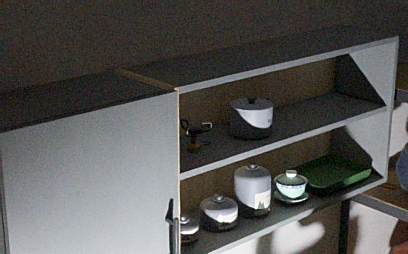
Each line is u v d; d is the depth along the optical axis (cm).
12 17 176.0
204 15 216.1
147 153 177.9
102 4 191.9
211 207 215.1
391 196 275.5
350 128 260.5
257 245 257.9
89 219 171.0
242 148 208.7
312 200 236.6
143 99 173.1
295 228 270.2
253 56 212.0
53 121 158.2
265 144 211.8
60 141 160.6
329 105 247.0
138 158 176.4
